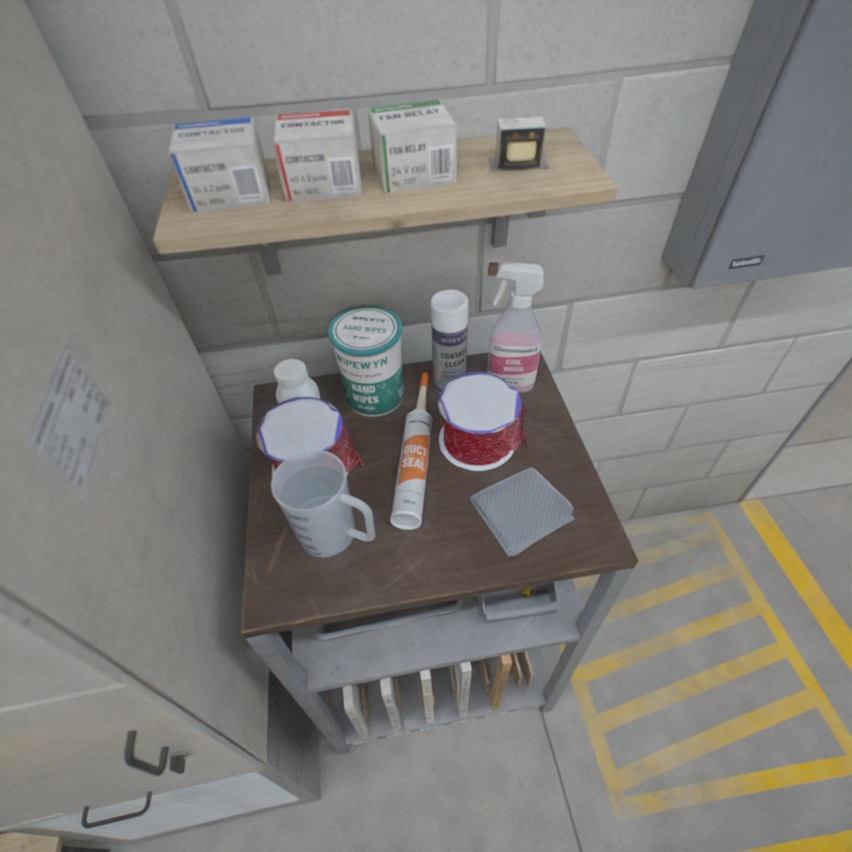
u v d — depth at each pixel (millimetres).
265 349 1075
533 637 1079
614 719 1524
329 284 987
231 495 1020
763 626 1679
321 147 675
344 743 1402
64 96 632
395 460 963
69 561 497
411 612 1114
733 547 1847
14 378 462
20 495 446
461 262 1000
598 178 740
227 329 1024
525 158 746
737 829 1370
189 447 839
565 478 928
